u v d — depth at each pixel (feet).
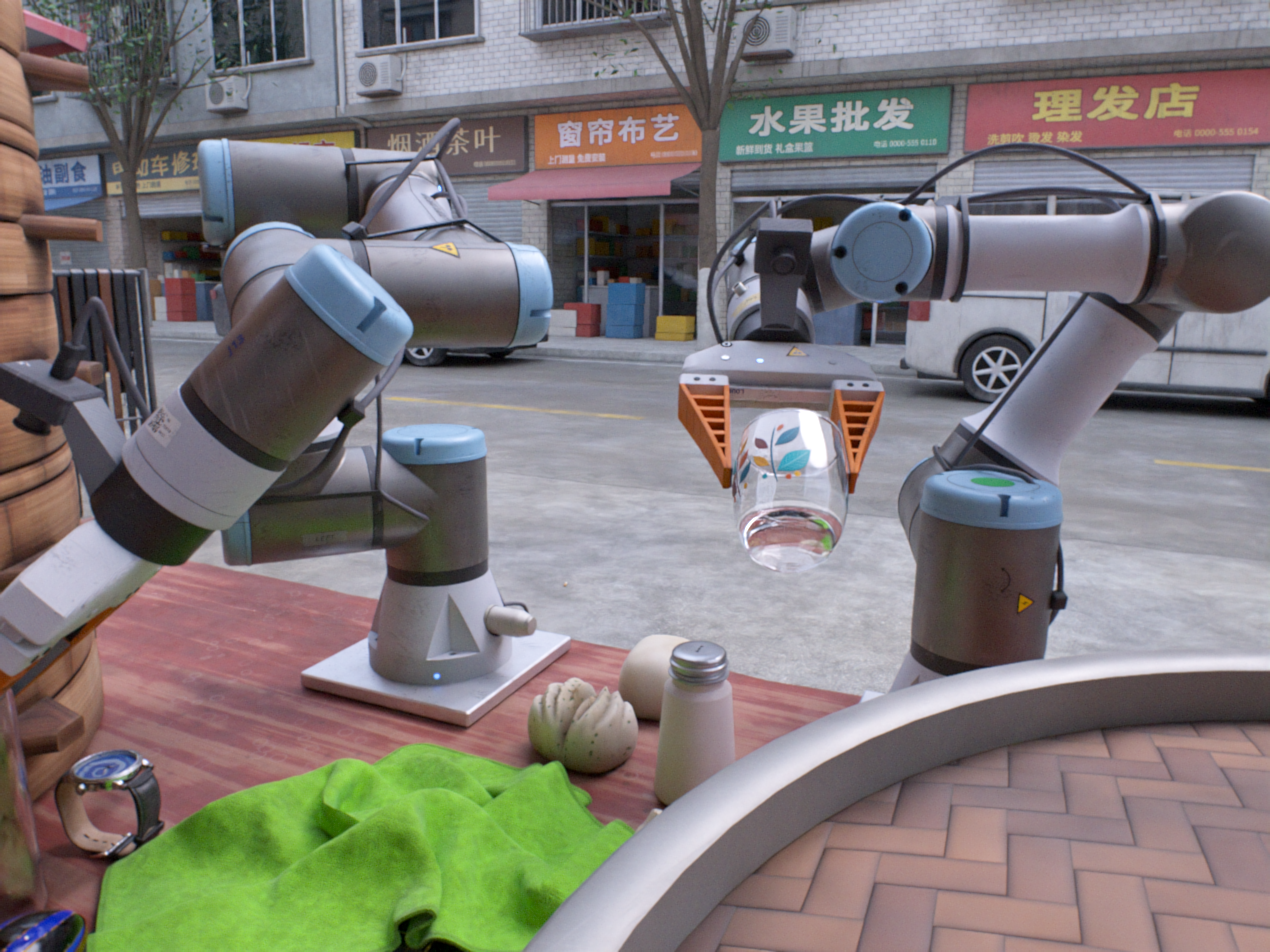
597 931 0.580
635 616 9.295
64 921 1.405
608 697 2.189
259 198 2.062
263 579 3.447
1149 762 0.888
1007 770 0.893
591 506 13.794
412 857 1.634
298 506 2.260
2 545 1.789
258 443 1.356
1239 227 1.737
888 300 1.910
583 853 1.674
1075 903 0.651
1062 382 2.163
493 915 1.596
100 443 1.376
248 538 2.224
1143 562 11.288
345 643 2.855
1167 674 0.998
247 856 1.699
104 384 9.556
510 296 1.724
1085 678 0.978
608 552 11.473
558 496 14.403
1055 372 2.172
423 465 2.400
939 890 0.688
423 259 1.660
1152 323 2.088
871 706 0.899
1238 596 10.050
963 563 1.878
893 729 0.867
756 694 2.541
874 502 14.265
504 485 15.123
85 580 1.294
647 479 15.717
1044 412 2.183
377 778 1.890
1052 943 0.609
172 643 2.827
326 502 2.294
